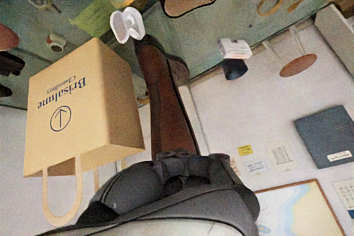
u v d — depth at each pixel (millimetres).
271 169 1868
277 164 1848
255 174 1932
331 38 1725
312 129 1677
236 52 527
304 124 1716
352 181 1543
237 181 98
